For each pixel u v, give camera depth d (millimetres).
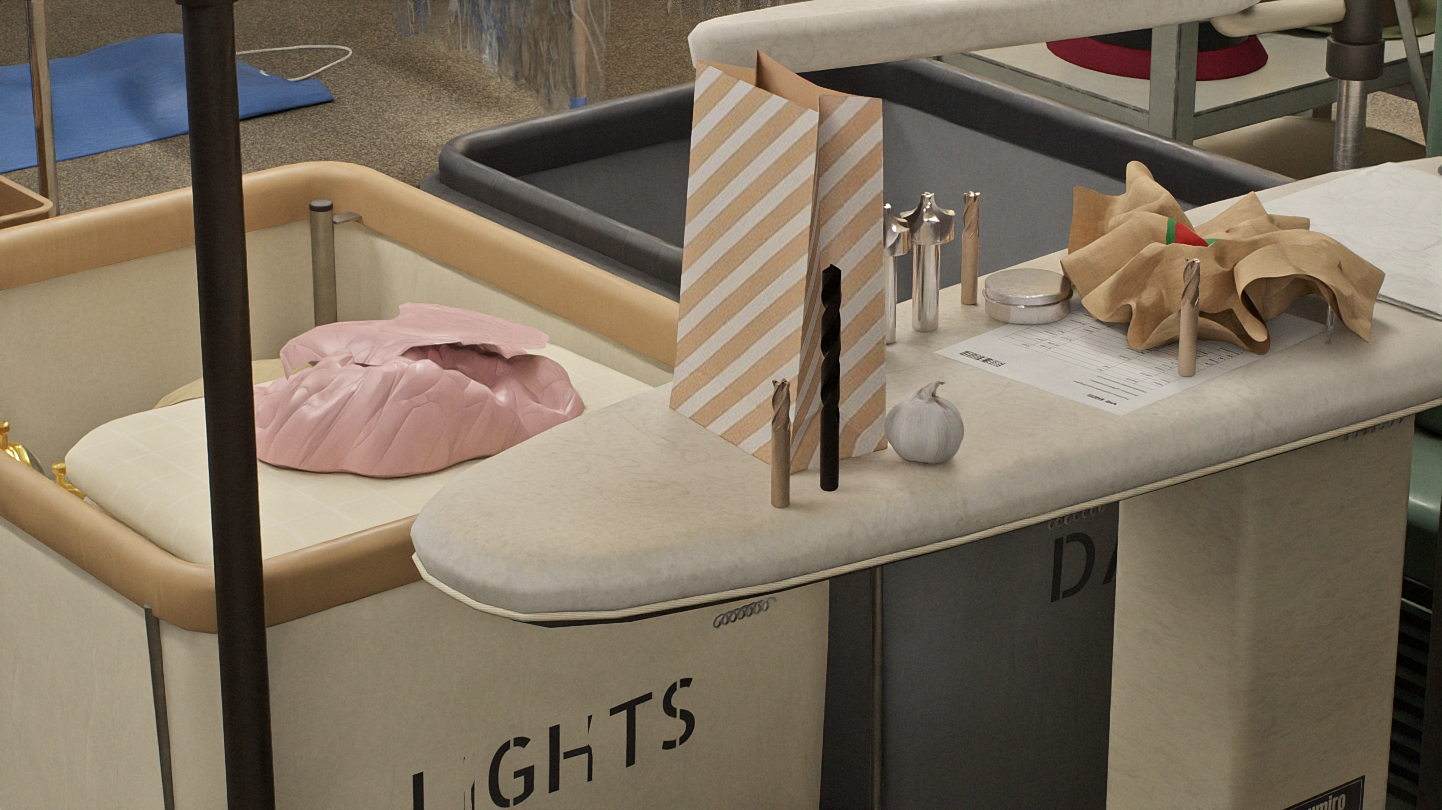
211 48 2336
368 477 2809
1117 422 2412
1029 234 3709
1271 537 2641
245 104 6125
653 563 2229
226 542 2466
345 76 6371
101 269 3339
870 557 2299
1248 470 2613
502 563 2223
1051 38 2869
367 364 2840
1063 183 3651
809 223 2271
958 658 3119
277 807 2668
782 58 2771
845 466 2340
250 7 6790
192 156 2371
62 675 2782
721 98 2334
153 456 2849
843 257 2317
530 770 2814
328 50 6522
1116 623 2765
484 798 2792
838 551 2281
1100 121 3580
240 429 2436
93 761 2770
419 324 2862
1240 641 2662
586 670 2814
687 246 2394
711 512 2271
